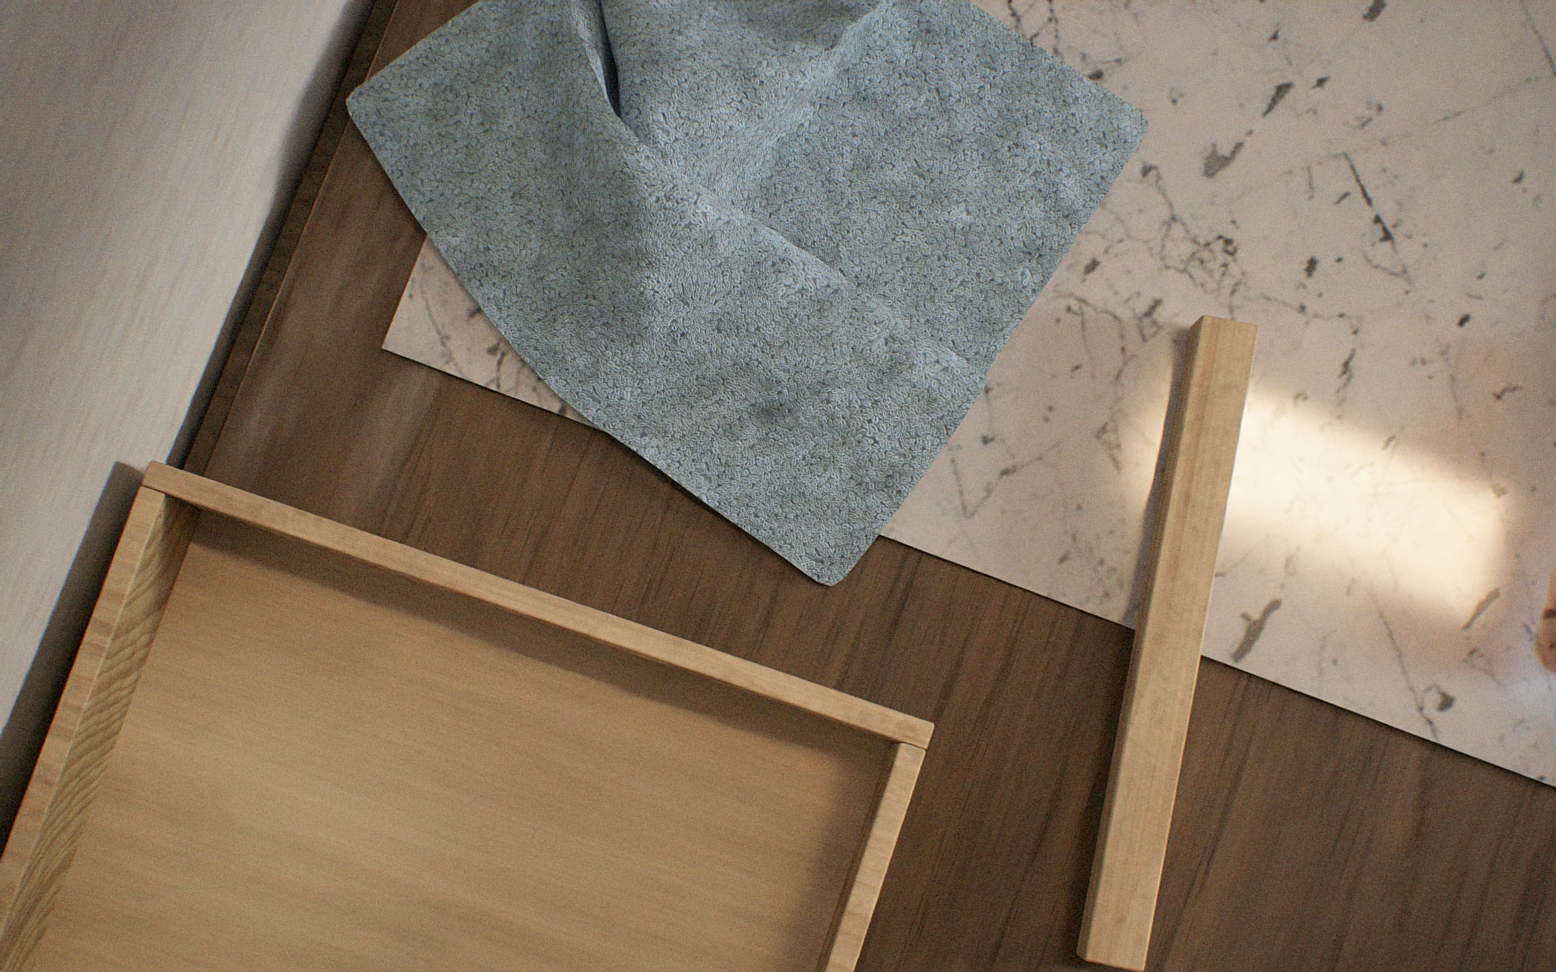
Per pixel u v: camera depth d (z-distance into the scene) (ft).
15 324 1.780
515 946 2.234
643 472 2.303
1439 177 2.336
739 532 2.297
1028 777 2.274
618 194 2.209
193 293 2.189
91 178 1.823
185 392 2.281
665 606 2.288
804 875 2.244
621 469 2.303
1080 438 2.303
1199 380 2.250
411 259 2.324
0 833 2.223
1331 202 2.332
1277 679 2.278
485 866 2.242
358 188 2.331
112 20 1.745
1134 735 2.211
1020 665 2.286
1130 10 2.352
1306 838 2.270
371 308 2.318
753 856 2.246
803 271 2.263
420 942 2.233
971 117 2.323
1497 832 2.273
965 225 2.306
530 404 2.309
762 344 2.266
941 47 2.331
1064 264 2.322
